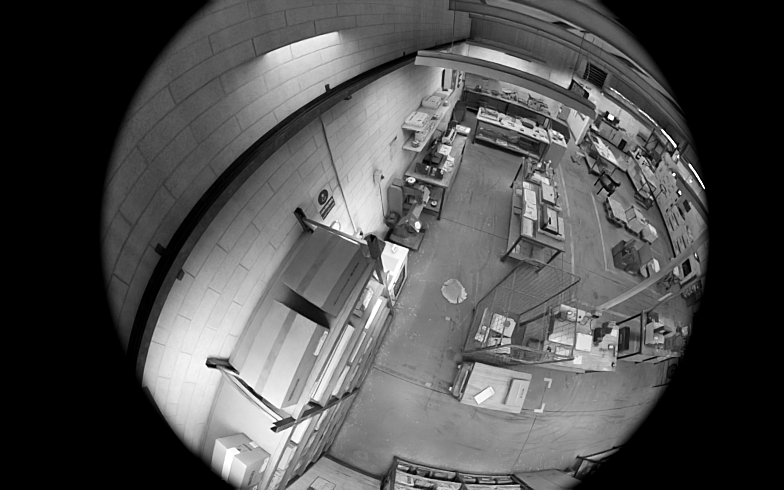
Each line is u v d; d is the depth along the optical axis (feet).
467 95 21.307
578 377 6.994
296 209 4.322
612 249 11.177
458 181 14.550
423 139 9.683
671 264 2.514
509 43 12.782
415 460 5.633
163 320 1.567
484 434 6.199
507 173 15.219
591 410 5.556
